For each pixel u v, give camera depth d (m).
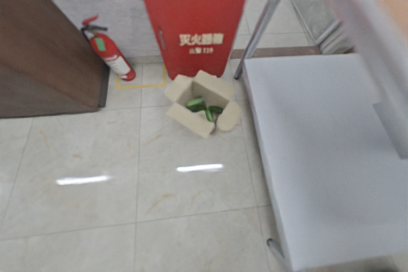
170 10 0.561
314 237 0.593
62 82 0.665
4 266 0.693
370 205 0.642
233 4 0.562
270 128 0.739
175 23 0.615
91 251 0.727
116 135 0.922
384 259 0.774
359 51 0.283
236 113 0.724
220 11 0.584
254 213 0.816
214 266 0.730
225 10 0.582
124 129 0.937
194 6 0.555
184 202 0.817
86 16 0.732
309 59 0.901
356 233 0.605
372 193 0.659
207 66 0.926
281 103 0.789
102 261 0.716
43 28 0.597
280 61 0.884
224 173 0.878
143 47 0.961
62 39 0.684
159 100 1.016
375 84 0.263
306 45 1.252
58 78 0.647
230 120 0.711
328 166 0.690
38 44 0.572
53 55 0.632
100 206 0.792
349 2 0.293
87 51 0.847
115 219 0.775
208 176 0.868
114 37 0.866
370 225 0.617
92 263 0.712
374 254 0.583
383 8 0.239
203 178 0.863
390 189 0.669
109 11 0.719
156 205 0.806
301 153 0.704
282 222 0.606
